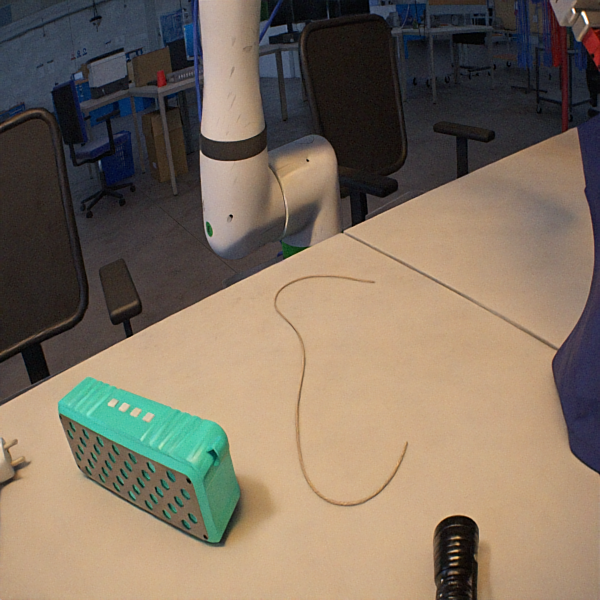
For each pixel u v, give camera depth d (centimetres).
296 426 45.5
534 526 32.0
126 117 935.7
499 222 74.8
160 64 442.2
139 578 34.1
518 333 51.2
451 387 46.5
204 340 60.3
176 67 462.8
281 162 88.1
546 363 46.3
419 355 51.4
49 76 1528.0
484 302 57.3
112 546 36.7
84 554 36.0
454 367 48.8
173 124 432.5
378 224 80.2
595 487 32.8
